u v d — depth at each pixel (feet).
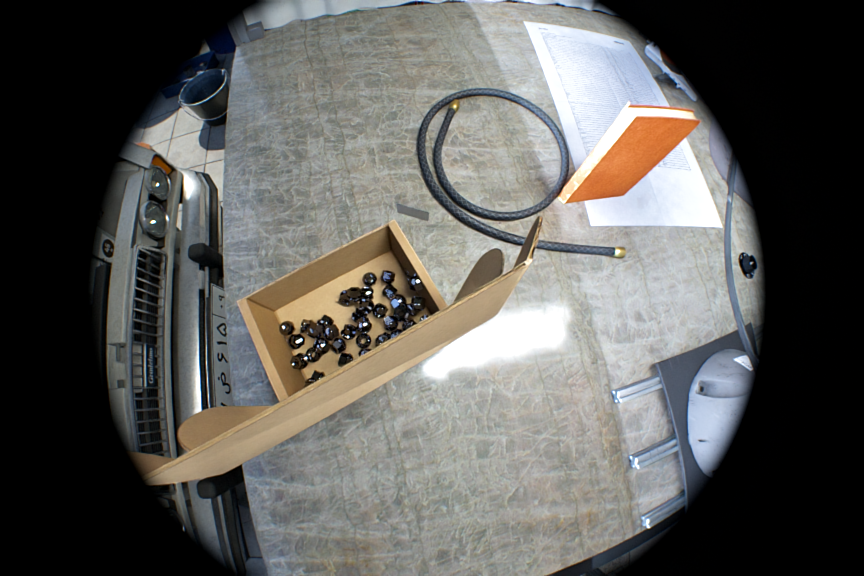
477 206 1.732
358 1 2.232
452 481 1.389
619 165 1.482
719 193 1.937
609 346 1.593
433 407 1.477
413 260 1.356
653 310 1.660
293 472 1.366
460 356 1.548
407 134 1.907
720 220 1.868
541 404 1.500
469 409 1.481
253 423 0.414
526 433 1.460
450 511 1.351
